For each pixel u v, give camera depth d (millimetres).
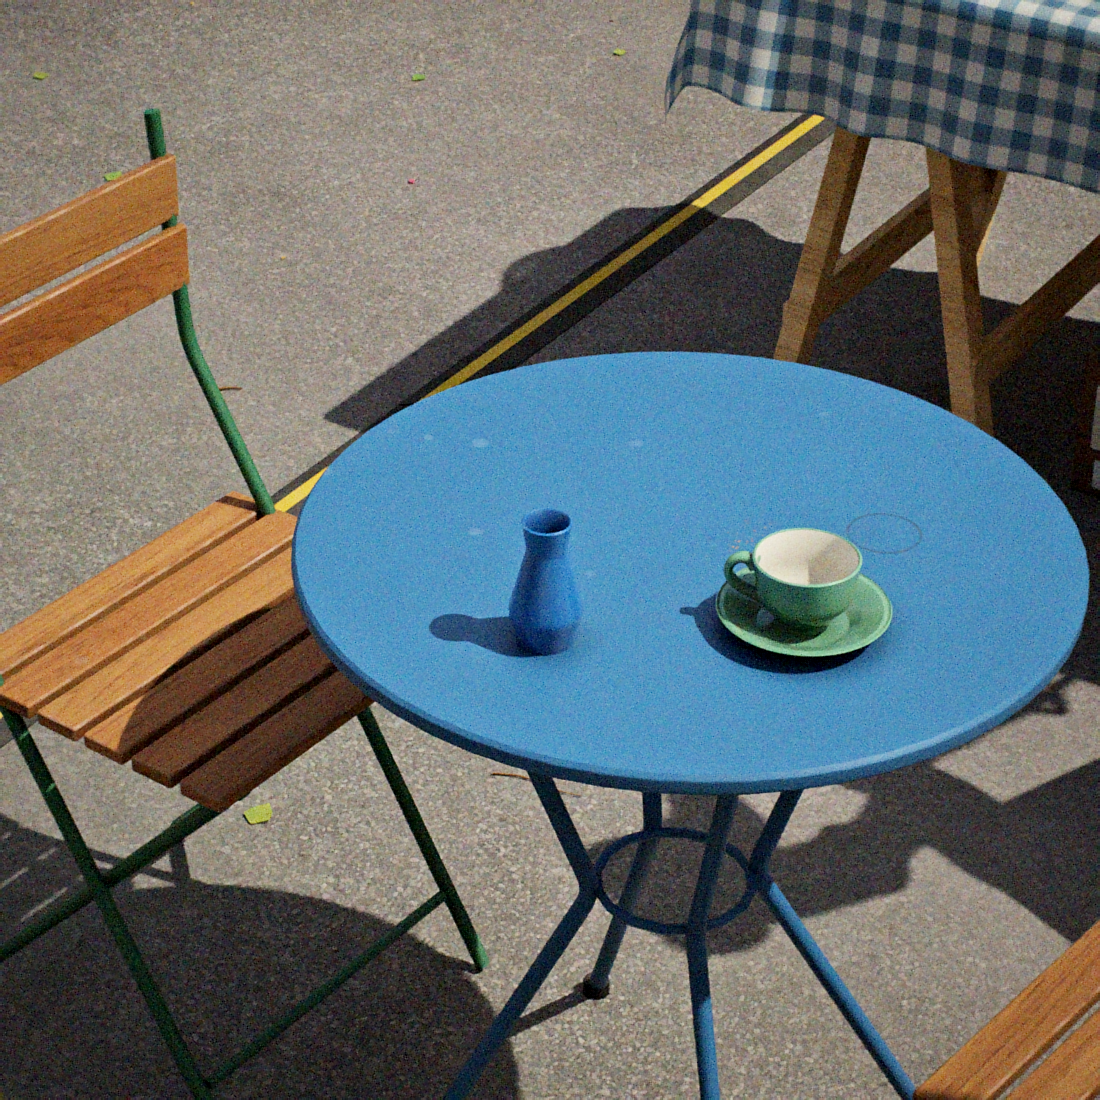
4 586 3809
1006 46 3512
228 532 3064
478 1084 3060
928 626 2464
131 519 3944
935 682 2398
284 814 3427
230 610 2941
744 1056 3099
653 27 5307
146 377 4256
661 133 4944
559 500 2620
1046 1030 2447
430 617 2467
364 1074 3071
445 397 2766
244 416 4168
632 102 5044
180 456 4078
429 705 2365
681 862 3362
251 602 2953
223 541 3063
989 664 2419
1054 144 3529
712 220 4678
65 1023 3130
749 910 3294
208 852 3368
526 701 2371
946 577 2525
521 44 5239
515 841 3390
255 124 4957
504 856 3368
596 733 2336
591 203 4728
